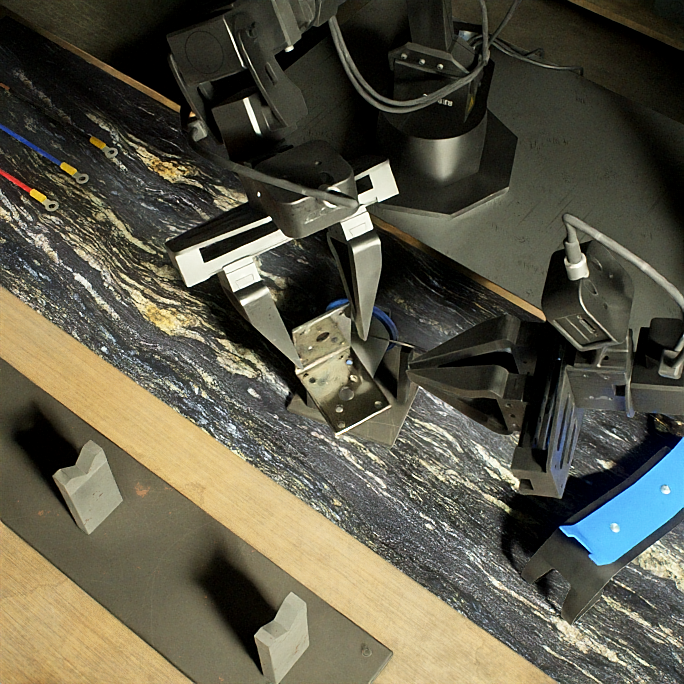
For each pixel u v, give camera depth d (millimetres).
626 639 709
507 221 1186
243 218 642
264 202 574
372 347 777
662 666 697
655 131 1270
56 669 702
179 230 929
